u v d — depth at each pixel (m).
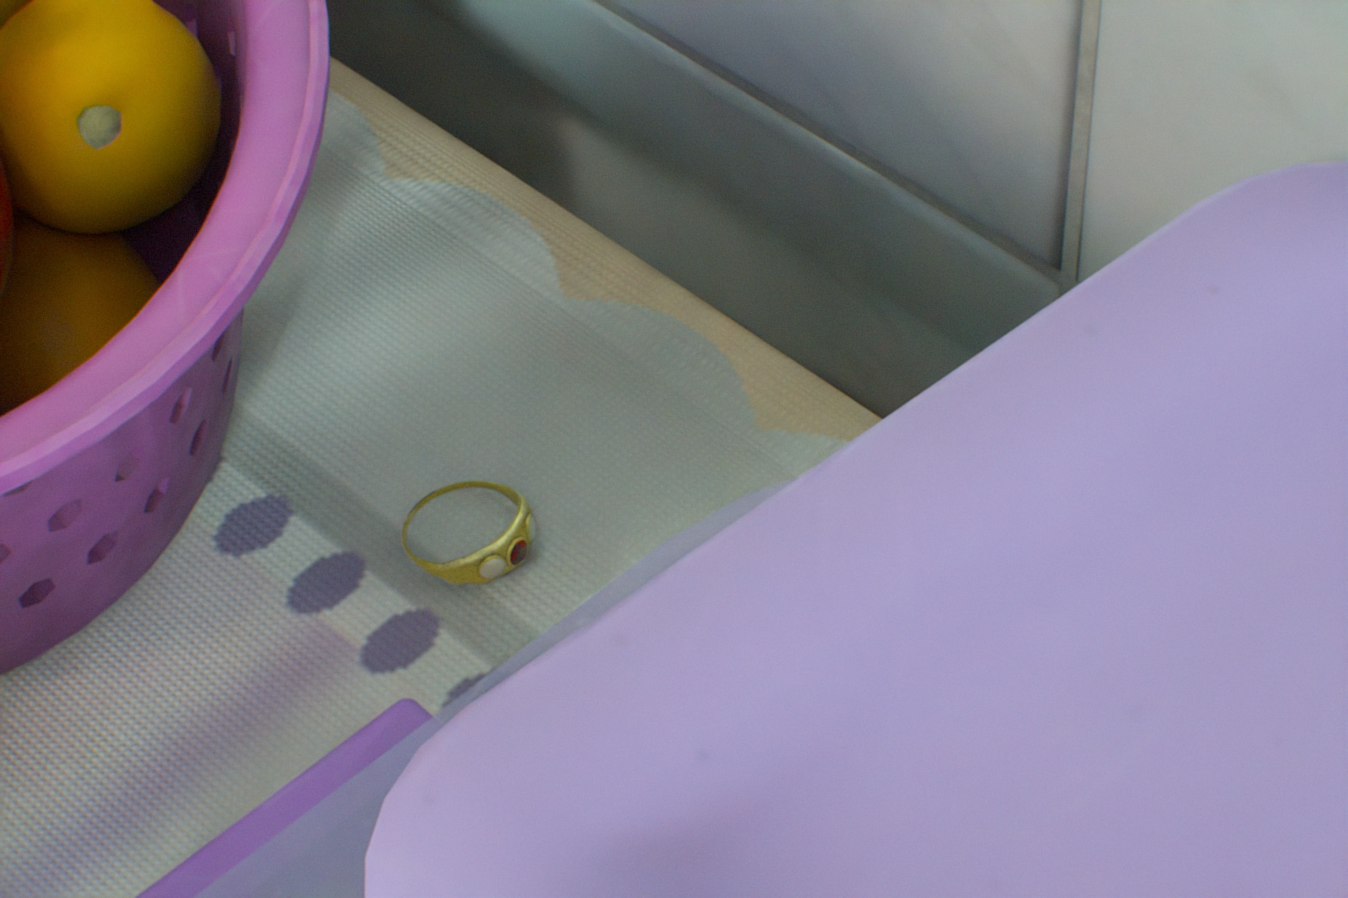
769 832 0.186
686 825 0.186
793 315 0.505
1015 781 0.188
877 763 0.189
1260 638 0.195
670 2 0.475
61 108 0.400
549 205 0.479
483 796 0.185
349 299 0.469
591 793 0.185
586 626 0.195
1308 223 0.215
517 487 0.442
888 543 0.197
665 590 0.195
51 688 0.421
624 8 0.488
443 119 0.552
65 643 0.426
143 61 0.405
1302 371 0.208
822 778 0.189
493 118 0.539
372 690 0.419
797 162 0.477
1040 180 0.434
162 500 0.419
